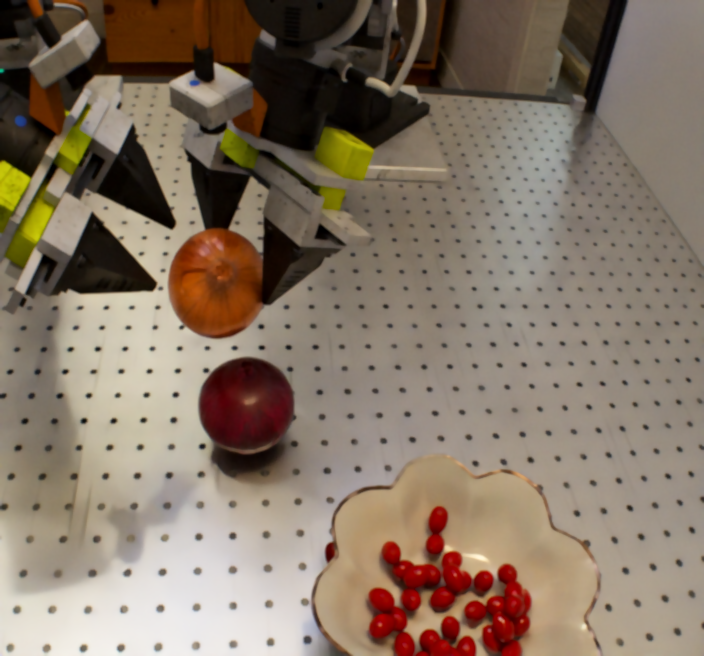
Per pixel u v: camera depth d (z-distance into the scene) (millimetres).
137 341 610
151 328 623
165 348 608
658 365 668
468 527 491
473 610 442
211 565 471
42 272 388
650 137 907
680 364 673
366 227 770
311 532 499
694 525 538
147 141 846
